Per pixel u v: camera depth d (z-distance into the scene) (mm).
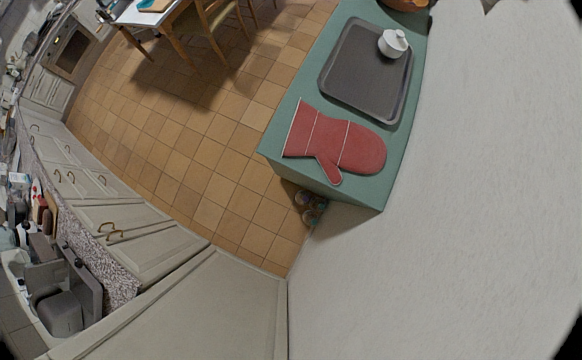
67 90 1311
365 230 583
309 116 535
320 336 444
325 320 483
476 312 122
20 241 325
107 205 842
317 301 618
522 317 53
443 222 279
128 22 749
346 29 574
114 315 318
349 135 524
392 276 343
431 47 553
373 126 555
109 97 1507
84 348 151
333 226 923
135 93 1500
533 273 70
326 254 812
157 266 670
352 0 618
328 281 636
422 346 164
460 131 313
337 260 668
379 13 610
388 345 224
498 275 122
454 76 374
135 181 1408
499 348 54
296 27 1548
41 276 255
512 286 92
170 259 778
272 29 1547
